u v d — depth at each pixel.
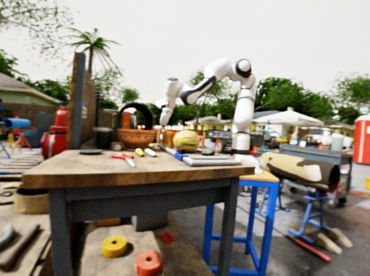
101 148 0.786
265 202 2.252
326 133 2.424
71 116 0.684
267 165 2.002
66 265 0.400
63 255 0.397
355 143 7.175
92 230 1.014
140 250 0.886
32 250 0.591
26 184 0.328
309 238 1.433
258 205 2.147
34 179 0.334
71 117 0.684
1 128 6.299
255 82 1.032
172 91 0.967
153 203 0.560
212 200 0.666
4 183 1.197
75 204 0.457
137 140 0.792
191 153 0.862
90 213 0.476
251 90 1.022
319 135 12.569
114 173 0.409
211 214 0.931
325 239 1.347
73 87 0.680
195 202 0.632
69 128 0.684
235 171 0.579
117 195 0.457
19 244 0.567
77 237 1.191
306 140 2.562
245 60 0.958
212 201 0.666
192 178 0.507
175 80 0.947
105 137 0.788
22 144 4.719
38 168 0.375
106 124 8.788
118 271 0.725
